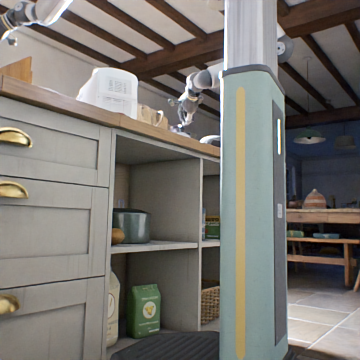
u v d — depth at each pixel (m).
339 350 1.768
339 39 4.249
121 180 1.767
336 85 5.641
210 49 4.143
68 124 1.035
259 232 0.789
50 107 0.974
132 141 1.281
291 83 5.603
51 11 1.237
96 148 1.121
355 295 3.188
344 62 4.842
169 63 4.487
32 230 0.937
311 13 3.486
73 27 4.121
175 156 1.553
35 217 0.945
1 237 0.872
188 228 1.565
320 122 6.893
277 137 0.892
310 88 5.626
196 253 1.527
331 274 4.533
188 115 1.620
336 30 4.055
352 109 6.570
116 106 1.528
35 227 0.944
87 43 4.486
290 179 11.256
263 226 0.793
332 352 1.738
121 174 1.769
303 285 3.656
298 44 4.389
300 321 2.286
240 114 0.837
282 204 0.913
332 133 8.573
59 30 4.193
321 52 4.481
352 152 10.720
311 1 3.501
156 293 1.504
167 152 1.468
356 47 4.429
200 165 1.568
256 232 0.790
